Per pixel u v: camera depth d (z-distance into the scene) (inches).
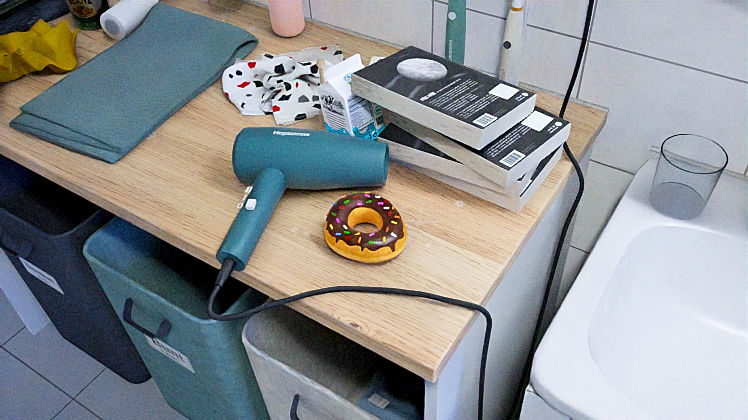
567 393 28.14
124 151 37.42
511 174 31.46
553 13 37.56
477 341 33.87
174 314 47.63
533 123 33.49
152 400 66.91
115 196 35.61
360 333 28.96
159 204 35.04
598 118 38.80
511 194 32.87
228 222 33.89
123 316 50.57
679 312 36.85
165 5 46.97
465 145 32.53
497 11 39.45
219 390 53.23
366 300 30.04
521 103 32.58
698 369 34.73
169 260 60.53
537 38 39.07
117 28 46.29
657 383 34.11
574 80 38.16
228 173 36.59
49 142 39.17
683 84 35.91
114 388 68.04
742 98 34.62
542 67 40.08
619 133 39.92
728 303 36.18
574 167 36.77
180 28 45.47
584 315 30.96
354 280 30.89
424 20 42.76
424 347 28.16
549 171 35.54
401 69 34.79
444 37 42.71
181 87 41.40
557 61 39.27
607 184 42.68
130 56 44.02
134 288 48.95
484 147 32.36
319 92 36.49
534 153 32.15
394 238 30.90
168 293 61.99
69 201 68.50
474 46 41.86
